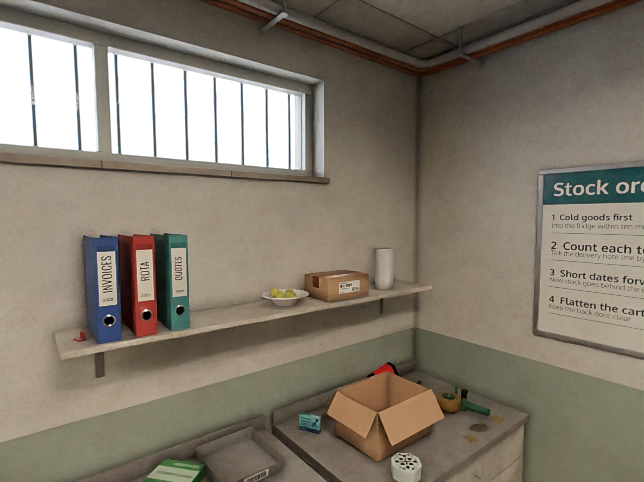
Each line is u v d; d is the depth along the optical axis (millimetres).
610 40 1496
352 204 1947
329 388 1922
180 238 1203
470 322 2029
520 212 1798
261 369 1674
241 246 1582
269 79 1717
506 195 1846
